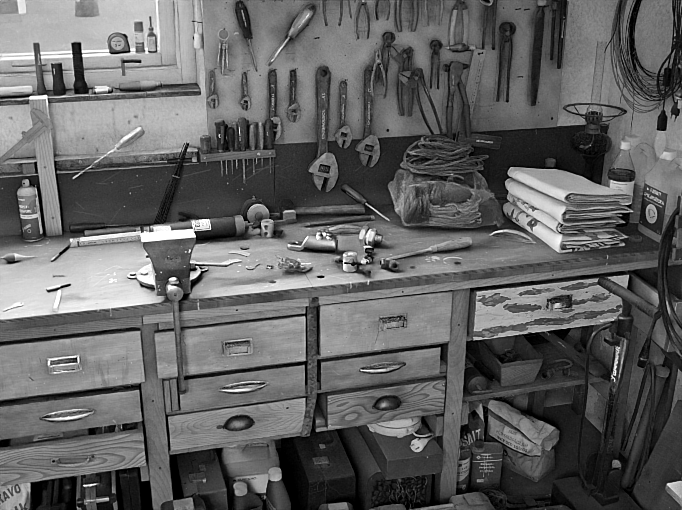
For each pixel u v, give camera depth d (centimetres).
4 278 218.1
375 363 231.6
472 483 275.9
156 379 216.2
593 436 309.2
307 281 217.8
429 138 259.7
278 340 219.3
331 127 261.8
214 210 261.3
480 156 263.1
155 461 224.7
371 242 238.5
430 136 260.0
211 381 220.2
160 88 249.0
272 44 247.9
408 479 249.0
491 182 283.5
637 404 271.8
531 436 279.3
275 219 259.4
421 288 224.2
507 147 280.4
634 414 273.3
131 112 246.2
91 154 244.4
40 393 207.0
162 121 249.6
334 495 247.3
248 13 242.9
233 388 222.5
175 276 203.2
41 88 238.2
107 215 253.0
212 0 239.0
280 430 231.2
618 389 230.2
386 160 270.6
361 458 251.8
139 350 209.9
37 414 209.0
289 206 260.1
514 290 231.9
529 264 229.9
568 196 232.1
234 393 220.6
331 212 263.1
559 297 236.7
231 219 244.3
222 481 242.4
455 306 232.4
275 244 241.7
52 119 241.0
